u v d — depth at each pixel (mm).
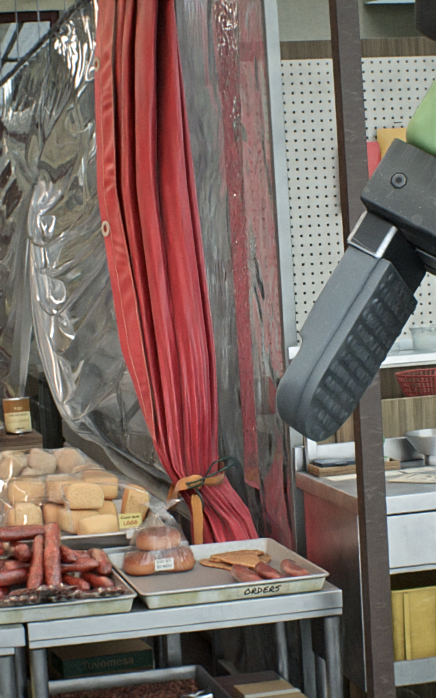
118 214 4901
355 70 3510
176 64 4741
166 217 4724
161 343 4667
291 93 5374
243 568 3887
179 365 4653
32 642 3620
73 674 4296
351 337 468
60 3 9223
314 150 5437
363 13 9623
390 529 3773
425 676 3823
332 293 469
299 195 5394
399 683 3809
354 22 3506
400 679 3809
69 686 4136
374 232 469
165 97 4764
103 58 5116
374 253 467
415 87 5469
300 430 476
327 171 5412
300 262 5403
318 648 4196
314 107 5394
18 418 5468
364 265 468
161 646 4873
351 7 3503
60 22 6736
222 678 4220
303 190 5396
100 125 5077
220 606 3707
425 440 4197
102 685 4153
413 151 466
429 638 3860
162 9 4789
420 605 3848
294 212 5392
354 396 493
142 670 4187
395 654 3849
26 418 5482
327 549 4059
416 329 5502
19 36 10236
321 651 4171
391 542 3775
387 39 5479
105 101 5061
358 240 470
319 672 4271
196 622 3696
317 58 5427
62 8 9227
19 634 3572
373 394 3547
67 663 4291
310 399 466
